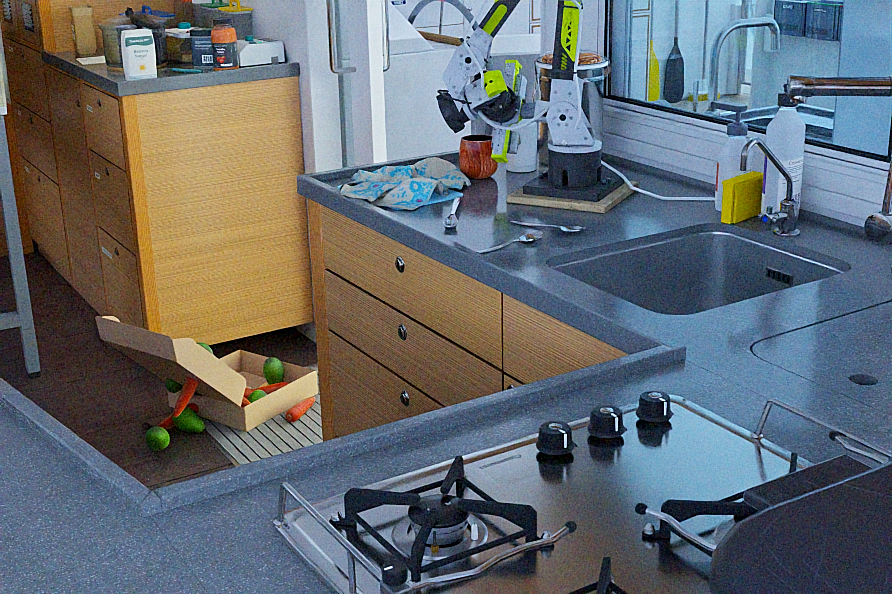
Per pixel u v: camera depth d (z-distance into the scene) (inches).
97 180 148.00
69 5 159.60
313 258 88.79
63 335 158.64
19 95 178.93
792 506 16.49
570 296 61.12
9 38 177.67
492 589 36.71
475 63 78.95
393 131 157.95
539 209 79.26
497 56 175.77
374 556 38.64
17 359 150.86
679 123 86.77
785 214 71.89
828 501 16.60
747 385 51.52
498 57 175.84
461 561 38.26
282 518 40.41
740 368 53.30
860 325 58.10
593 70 88.11
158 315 141.26
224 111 138.57
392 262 77.76
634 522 40.33
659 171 88.68
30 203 187.36
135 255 139.98
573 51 77.77
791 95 62.40
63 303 170.81
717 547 15.67
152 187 136.44
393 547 38.06
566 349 62.46
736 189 74.23
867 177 72.57
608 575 35.30
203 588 37.52
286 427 130.68
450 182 84.94
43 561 39.14
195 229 140.77
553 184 81.07
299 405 132.47
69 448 45.86
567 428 44.96
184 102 135.65
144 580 38.00
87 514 42.06
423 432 47.56
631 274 72.76
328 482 44.03
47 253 183.38
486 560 38.28
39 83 165.67
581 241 72.19
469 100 80.38
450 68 79.29
